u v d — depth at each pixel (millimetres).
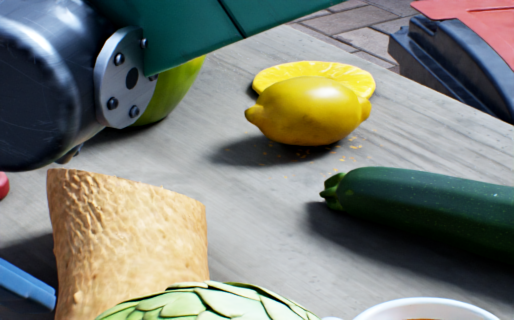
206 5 313
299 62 880
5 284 471
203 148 777
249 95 845
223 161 762
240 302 455
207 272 584
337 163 760
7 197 721
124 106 326
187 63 773
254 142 784
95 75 312
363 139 787
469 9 1803
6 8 307
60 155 318
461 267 658
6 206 711
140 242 565
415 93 851
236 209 711
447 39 1719
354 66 890
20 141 317
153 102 777
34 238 681
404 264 661
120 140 785
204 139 787
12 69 306
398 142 786
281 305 462
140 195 590
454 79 1714
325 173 749
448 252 671
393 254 669
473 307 532
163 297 460
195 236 588
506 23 1762
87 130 320
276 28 953
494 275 651
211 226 694
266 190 730
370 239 683
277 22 308
